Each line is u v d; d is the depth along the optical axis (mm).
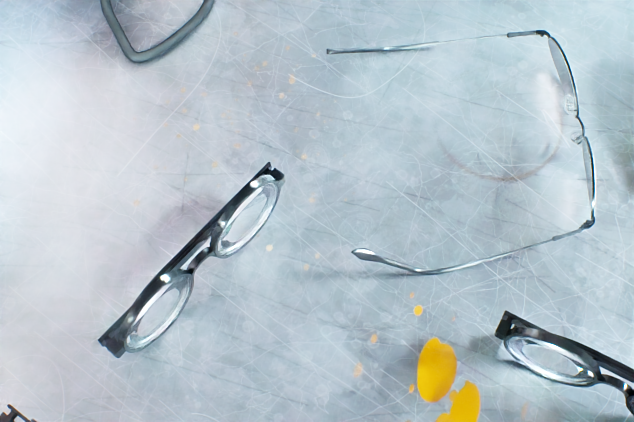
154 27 704
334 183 653
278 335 614
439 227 639
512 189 649
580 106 672
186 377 604
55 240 641
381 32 698
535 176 652
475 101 675
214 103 678
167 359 609
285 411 595
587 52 688
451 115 671
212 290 626
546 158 657
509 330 575
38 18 710
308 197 650
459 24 699
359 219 643
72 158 664
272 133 668
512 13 702
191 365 607
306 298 623
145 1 713
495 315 616
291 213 645
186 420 594
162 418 595
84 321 620
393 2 708
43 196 654
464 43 693
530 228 638
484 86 679
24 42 702
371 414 593
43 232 644
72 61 694
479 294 621
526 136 664
